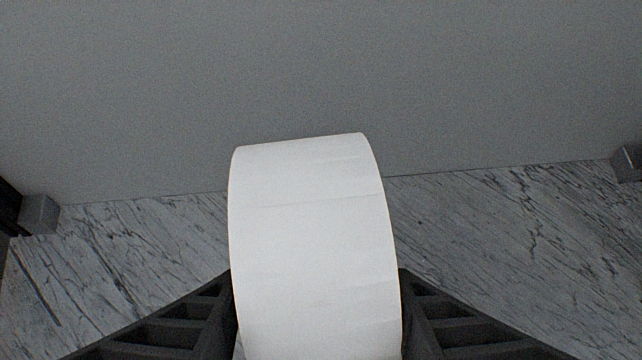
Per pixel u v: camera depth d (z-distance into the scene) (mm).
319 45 280
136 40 256
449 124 371
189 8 240
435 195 434
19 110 294
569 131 390
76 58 259
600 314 357
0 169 365
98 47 255
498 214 420
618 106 352
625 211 411
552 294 373
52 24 228
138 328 102
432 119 363
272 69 296
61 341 366
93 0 220
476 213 422
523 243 402
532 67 305
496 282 385
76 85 283
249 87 311
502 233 409
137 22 243
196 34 260
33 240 425
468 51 290
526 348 90
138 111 320
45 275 403
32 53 245
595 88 328
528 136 395
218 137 363
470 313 111
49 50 247
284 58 288
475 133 386
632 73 307
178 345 107
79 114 312
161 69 283
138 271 405
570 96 339
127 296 392
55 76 270
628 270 376
